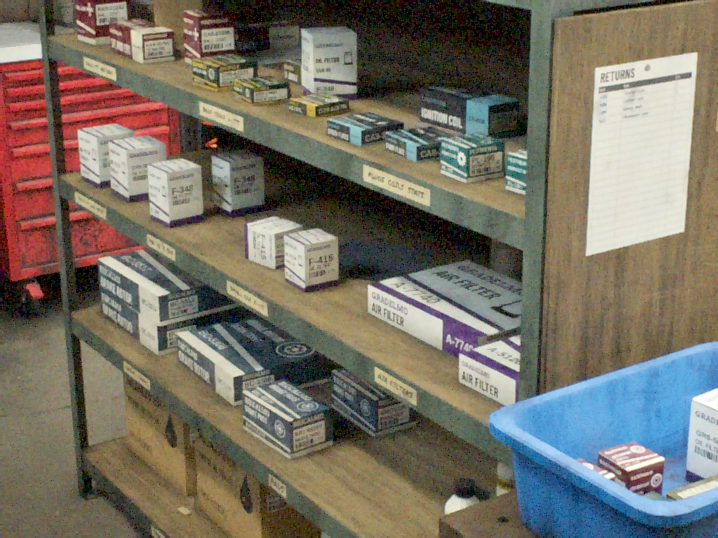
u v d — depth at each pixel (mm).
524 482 1769
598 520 1657
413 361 2275
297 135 2345
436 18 2770
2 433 4003
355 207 3095
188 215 2978
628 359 1996
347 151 2231
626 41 1819
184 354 3141
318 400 2780
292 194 3196
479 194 1994
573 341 1921
